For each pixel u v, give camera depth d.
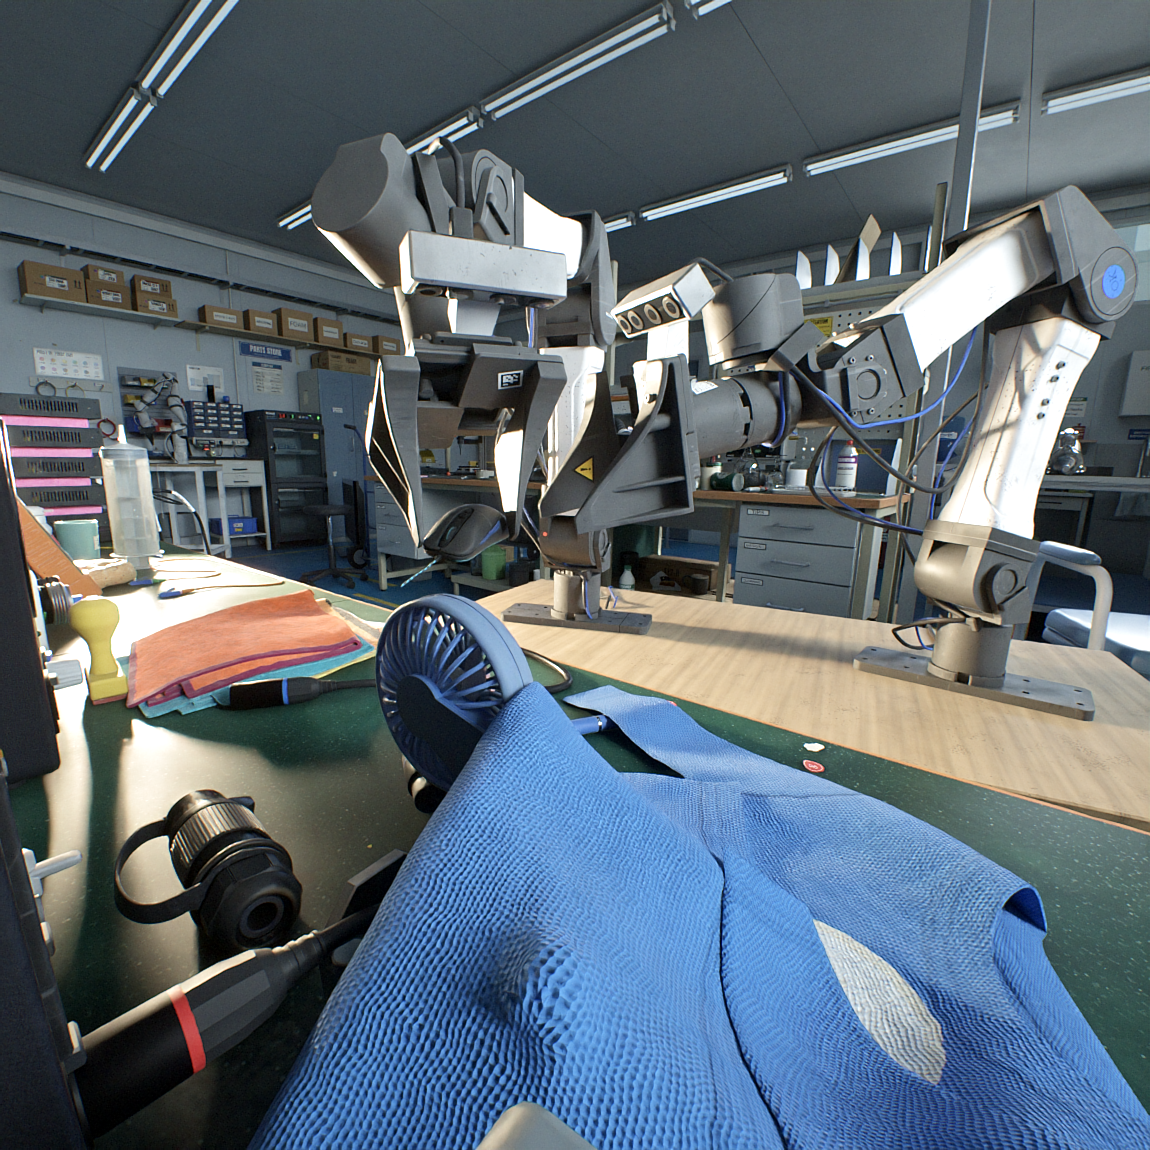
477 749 0.195
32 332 4.193
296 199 4.463
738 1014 0.146
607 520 0.374
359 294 6.250
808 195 4.253
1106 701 0.511
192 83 3.026
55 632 0.531
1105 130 3.222
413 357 0.314
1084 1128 0.117
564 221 0.541
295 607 0.529
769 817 0.262
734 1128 0.103
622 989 0.122
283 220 4.762
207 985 0.125
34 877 0.162
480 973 0.121
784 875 0.228
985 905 0.195
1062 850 0.246
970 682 0.522
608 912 0.145
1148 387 3.856
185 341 5.012
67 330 4.356
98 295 4.273
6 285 4.034
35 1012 0.077
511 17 2.573
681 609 0.828
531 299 0.316
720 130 3.450
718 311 0.407
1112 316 0.449
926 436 2.213
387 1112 0.108
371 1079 0.112
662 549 5.940
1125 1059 0.154
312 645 0.440
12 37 2.619
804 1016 0.160
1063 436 2.895
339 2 2.480
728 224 4.828
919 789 0.295
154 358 4.848
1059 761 0.402
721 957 0.163
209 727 0.350
